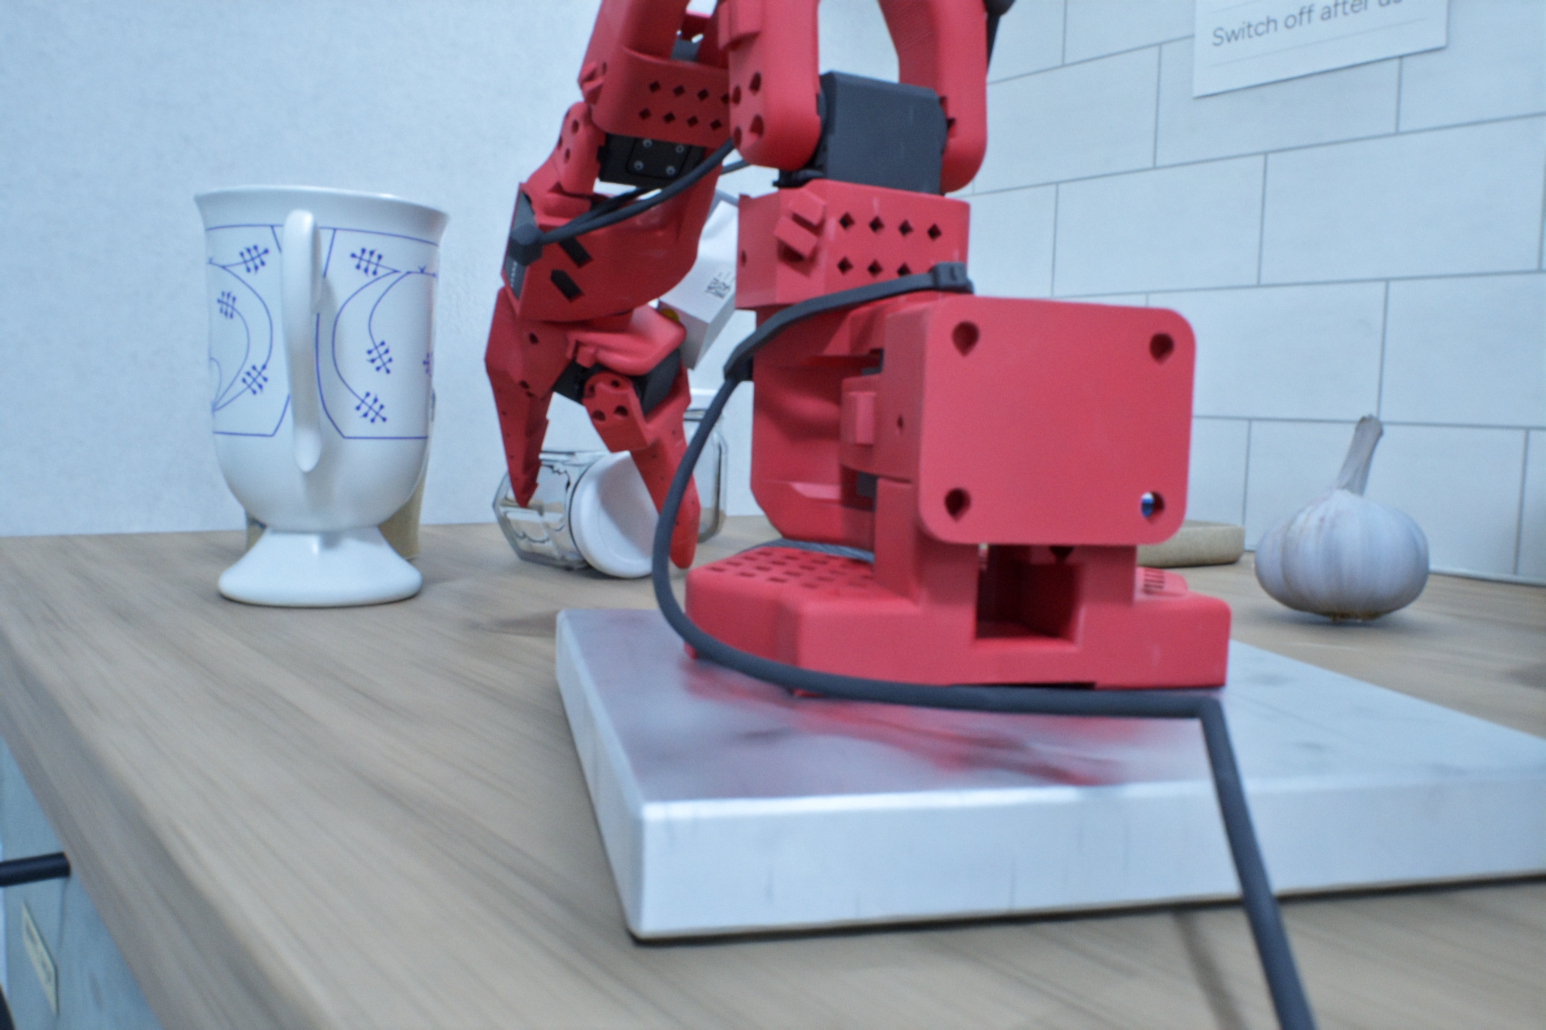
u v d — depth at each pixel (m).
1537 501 0.596
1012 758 0.187
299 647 0.348
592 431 0.768
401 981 0.151
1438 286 0.630
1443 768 0.189
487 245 0.715
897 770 0.179
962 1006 0.150
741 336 0.830
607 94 0.387
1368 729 0.212
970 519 0.215
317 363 0.400
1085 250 0.805
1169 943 0.170
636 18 0.369
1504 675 0.368
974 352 0.213
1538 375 0.594
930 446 0.212
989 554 0.270
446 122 0.693
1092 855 0.174
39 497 0.586
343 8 0.653
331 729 0.264
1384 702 0.234
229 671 0.315
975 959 0.163
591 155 0.409
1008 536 0.217
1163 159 0.757
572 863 0.192
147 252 0.606
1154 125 0.761
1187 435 0.224
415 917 0.170
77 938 0.395
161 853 0.200
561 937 0.165
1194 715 0.171
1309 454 0.688
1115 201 0.785
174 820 0.204
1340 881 0.184
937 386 0.212
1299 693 0.240
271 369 0.399
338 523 0.422
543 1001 0.147
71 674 0.304
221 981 0.173
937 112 0.301
